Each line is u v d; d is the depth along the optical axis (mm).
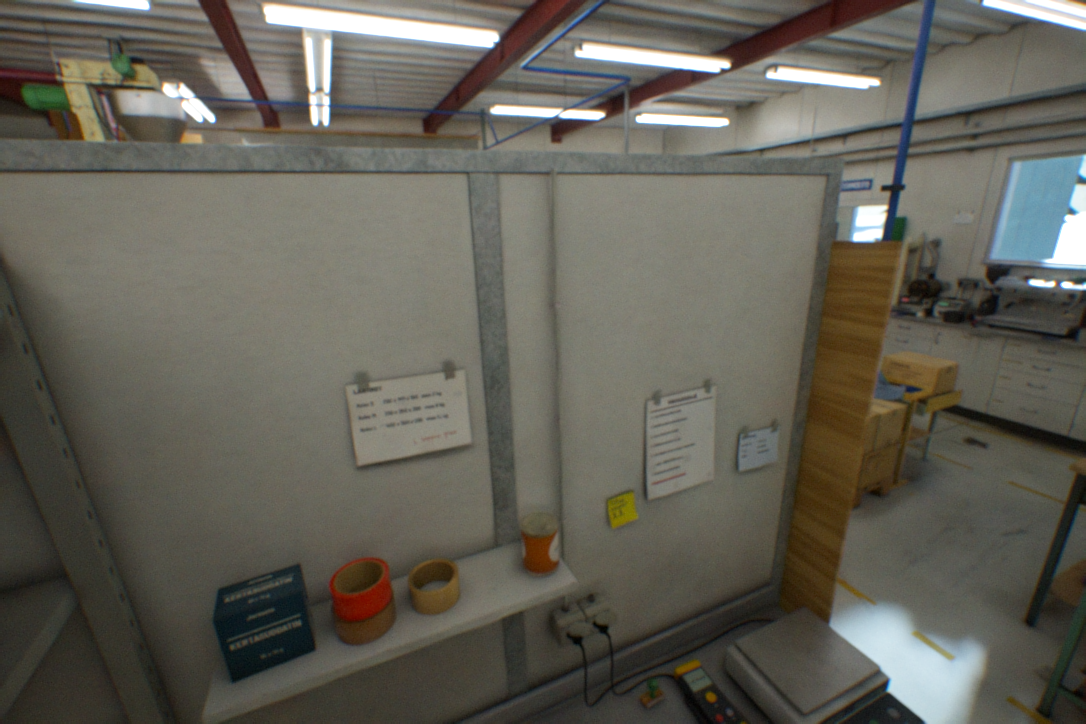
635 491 1168
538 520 961
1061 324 4099
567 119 7644
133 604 776
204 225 680
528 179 852
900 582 2708
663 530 1247
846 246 1179
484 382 922
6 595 680
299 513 846
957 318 4649
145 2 2765
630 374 1064
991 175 4717
